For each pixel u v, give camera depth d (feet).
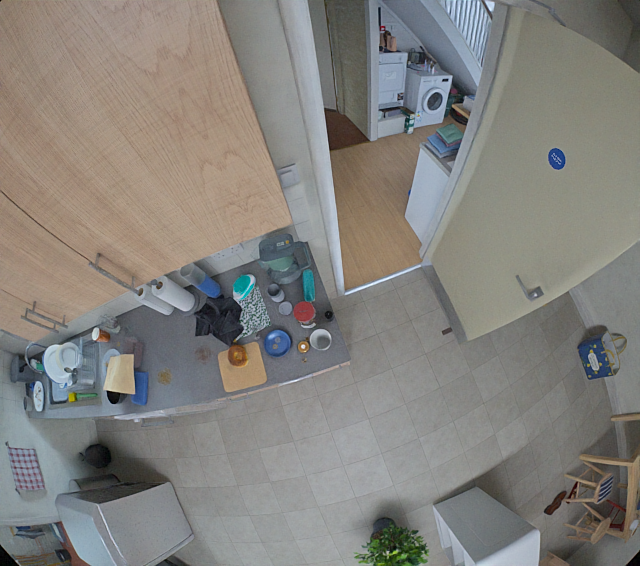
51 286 1.269
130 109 0.714
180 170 1.126
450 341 5.634
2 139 0.321
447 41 5.816
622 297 3.296
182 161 1.085
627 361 2.993
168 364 3.241
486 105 2.461
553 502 2.590
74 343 3.598
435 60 8.540
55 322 1.476
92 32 0.313
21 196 0.624
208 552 3.326
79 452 3.922
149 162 0.995
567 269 1.985
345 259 7.085
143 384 3.080
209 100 0.866
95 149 0.764
